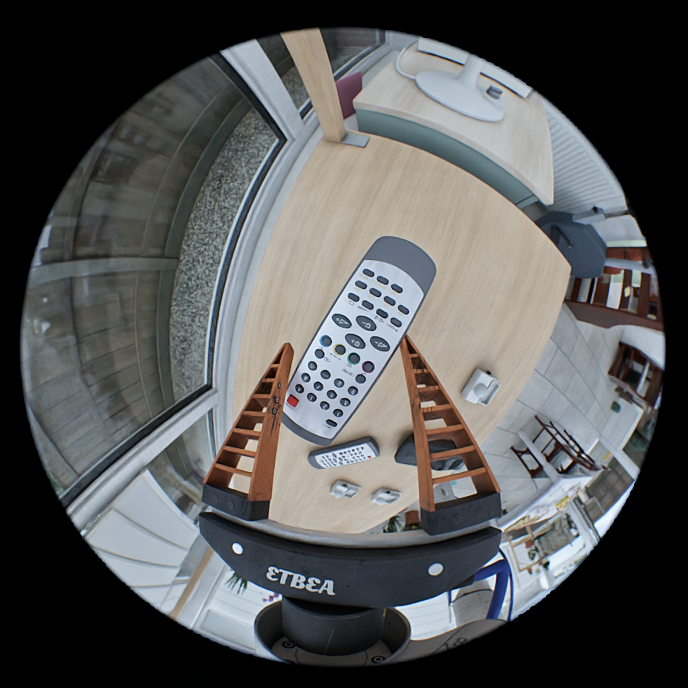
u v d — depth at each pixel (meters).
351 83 0.148
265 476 0.081
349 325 0.121
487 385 0.269
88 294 0.408
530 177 0.131
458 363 0.288
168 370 1.474
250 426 0.107
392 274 0.116
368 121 0.199
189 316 1.266
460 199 0.205
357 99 0.137
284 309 0.304
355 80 0.139
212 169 0.846
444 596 0.624
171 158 0.476
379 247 0.117
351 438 0.366
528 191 0.166
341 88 0.161
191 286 1.181
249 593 0.519
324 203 0.242
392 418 0.337
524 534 1.234
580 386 0.897
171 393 1.587
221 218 0.988
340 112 0.131
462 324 0.268
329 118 0.136
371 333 0.121
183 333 1.331
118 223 0.429
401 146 0.187
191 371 1.445
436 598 0.623
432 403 0.317
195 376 1.452
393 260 0.116
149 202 0.572
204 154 0.681
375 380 0.125
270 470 0.087
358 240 0.255
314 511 0.512
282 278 0.289
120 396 0.856
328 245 0.264
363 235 0.252
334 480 0.424
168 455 1.585
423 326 0.280
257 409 0.113
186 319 1.281
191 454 2.050
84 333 0.438
